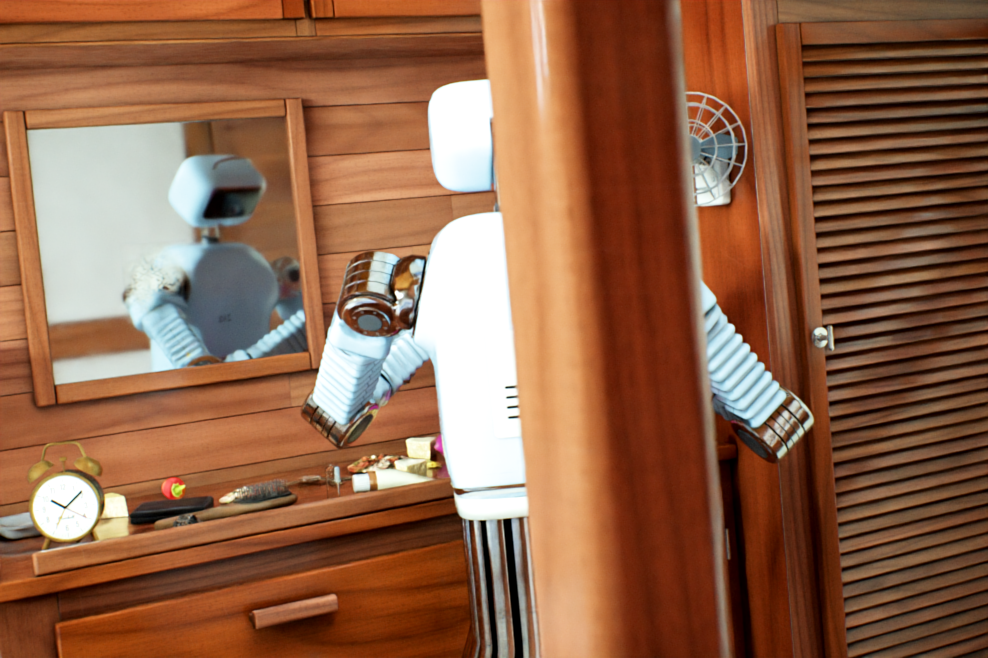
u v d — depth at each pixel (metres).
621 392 0.425
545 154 0.424
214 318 2.494
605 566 0.427
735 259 2.369
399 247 2.669
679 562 0.435
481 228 1.896
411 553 2.143
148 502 2.269
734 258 2.371
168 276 2.455
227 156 2.501
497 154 0.450
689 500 0.437
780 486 2.334
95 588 1.947
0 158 2.336
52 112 2.352
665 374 0.432
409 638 2.143
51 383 2.357
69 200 2.376
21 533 2.152
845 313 2.349
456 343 1.880
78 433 2.399
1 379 2.341
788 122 2.284
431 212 2.697
